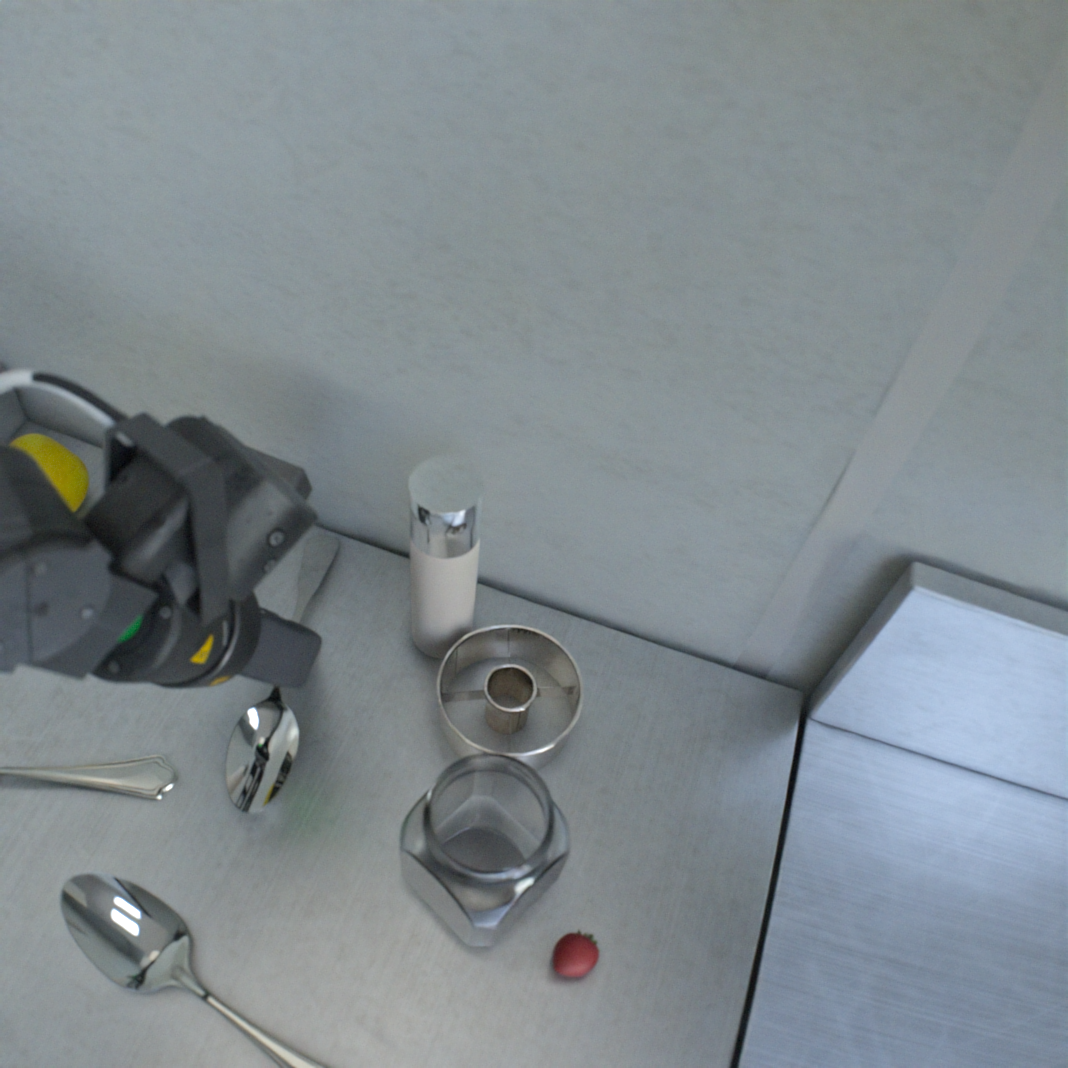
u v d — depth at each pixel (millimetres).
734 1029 436
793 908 482
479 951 452
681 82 321
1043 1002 451
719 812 516
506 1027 428
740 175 341
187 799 486
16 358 615
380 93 365
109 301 529
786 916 478
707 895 483
